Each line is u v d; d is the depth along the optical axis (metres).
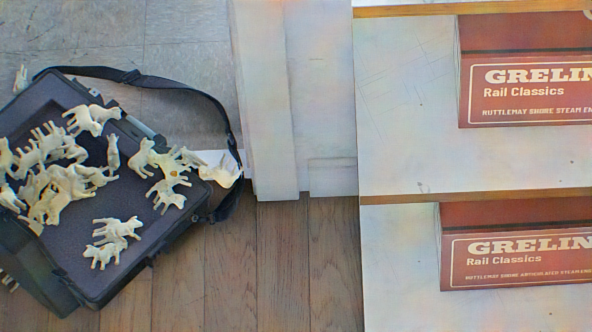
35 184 2.755
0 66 3.008
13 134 2.865
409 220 2.685
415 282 2.622
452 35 2.378
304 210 2.838
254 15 2.451
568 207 2.507
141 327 2.715
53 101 2.901
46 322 2.718
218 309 2.733
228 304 2.739
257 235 2.811
